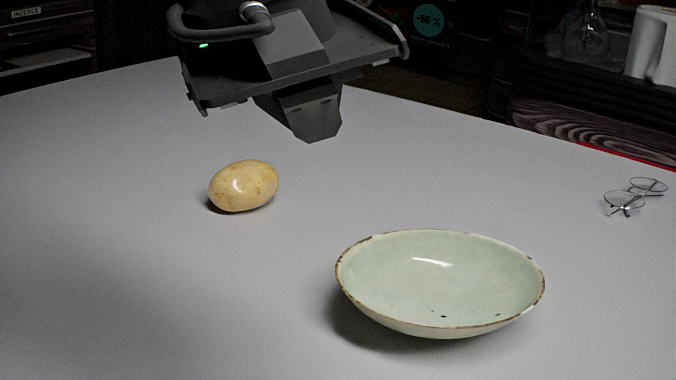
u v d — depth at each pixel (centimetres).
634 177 86.5
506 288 59.8
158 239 70.4
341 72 28.6
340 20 33.4
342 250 70.1
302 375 52.1
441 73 382.3
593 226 77.2
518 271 60.0
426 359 54.5
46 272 63.3
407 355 54.9
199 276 64.4
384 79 364.1
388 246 63.0
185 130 100.1
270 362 53.3
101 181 82.8
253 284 63.6
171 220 74.4
